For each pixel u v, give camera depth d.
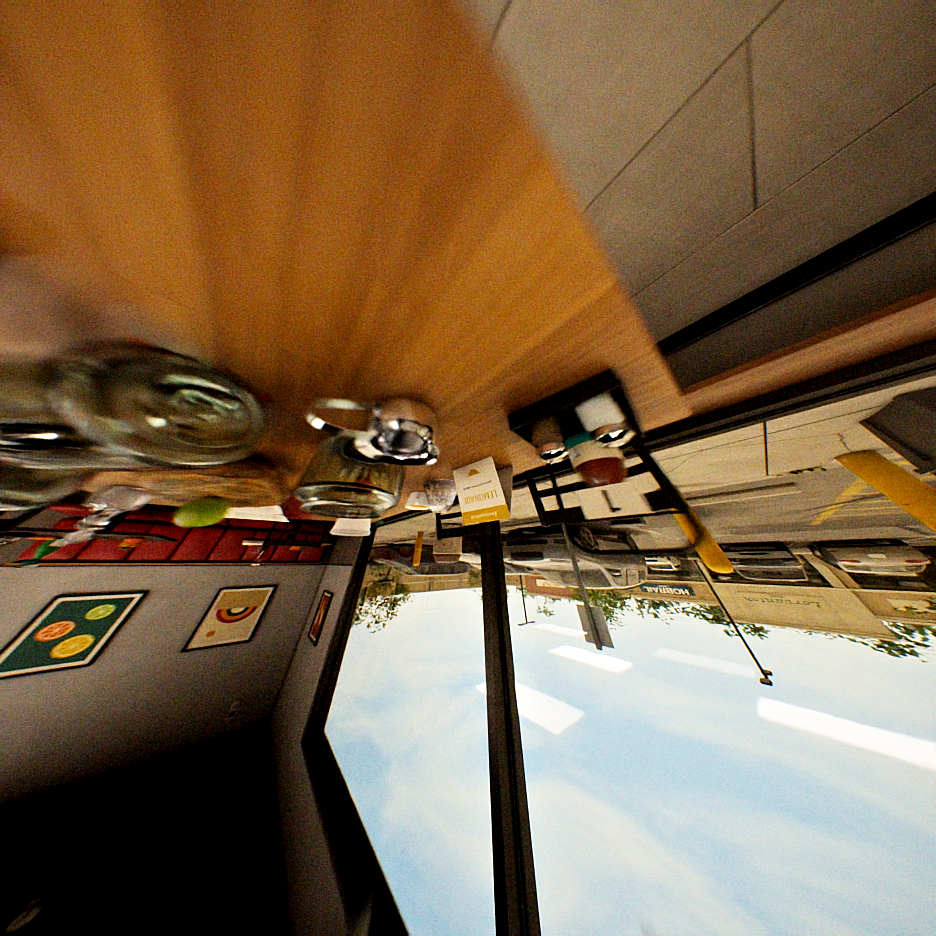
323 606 2.407
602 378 0.208
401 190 0.109
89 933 0.935
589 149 0.439
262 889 1.061
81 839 1.252
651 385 0.229
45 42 0.078
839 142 0.431
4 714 1.546
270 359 0.200
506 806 0.622
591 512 0.208
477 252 0.131
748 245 0.572
